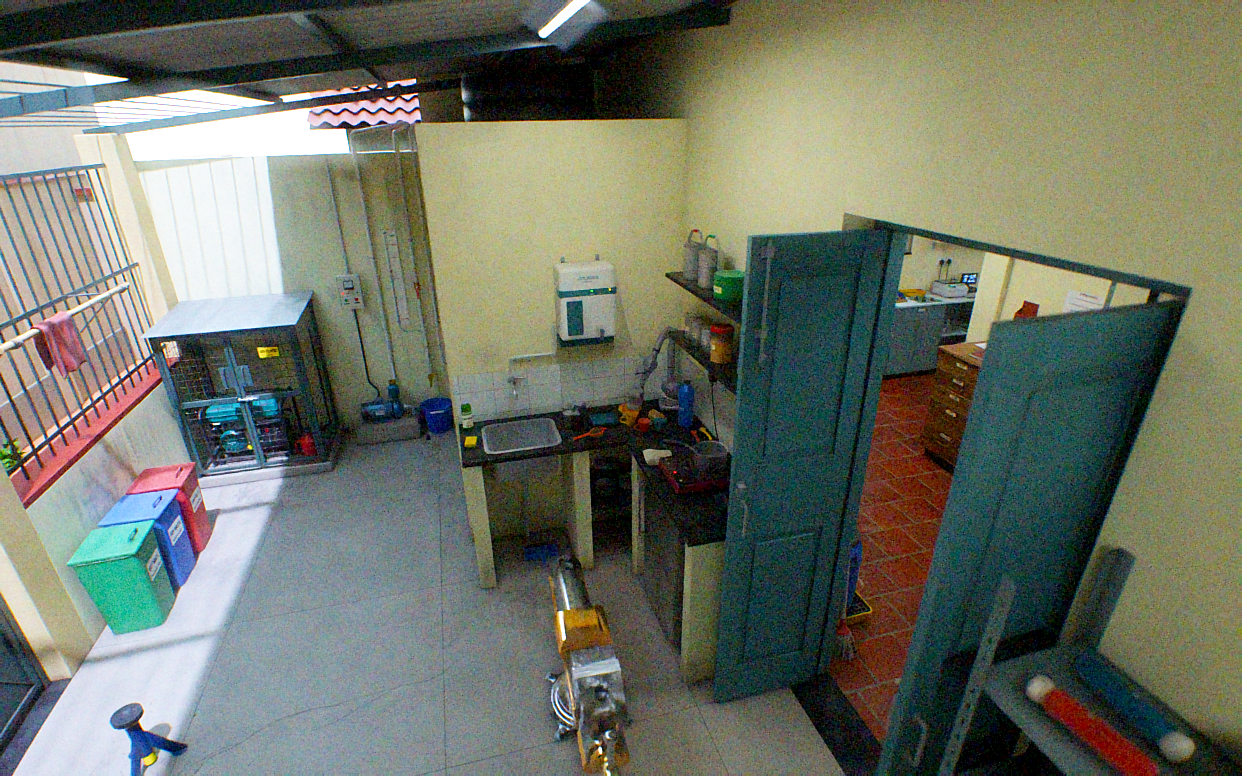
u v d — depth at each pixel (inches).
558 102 145.53
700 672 116.95
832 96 81.57
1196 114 42.30
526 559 151.42
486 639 128.50
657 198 135.03
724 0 98.86
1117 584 52.20
